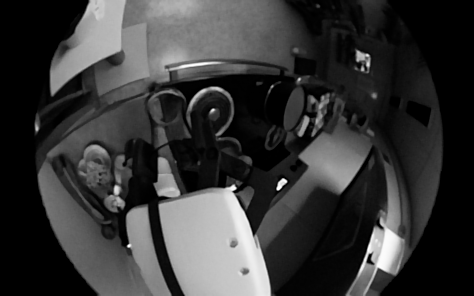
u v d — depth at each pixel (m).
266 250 0.446
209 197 0.063
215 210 0.058
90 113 0.422
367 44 2.751
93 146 0.181
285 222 0.565
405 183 0.480
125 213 0.075
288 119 0.604
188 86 0.339
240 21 1.037
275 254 0.424
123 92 0.718
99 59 0.141
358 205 0.308
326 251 0.287
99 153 0.194
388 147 1.128
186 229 0.053
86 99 0.452
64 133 0.144
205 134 0.096
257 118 0.619
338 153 1.066
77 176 0.151
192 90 0.354
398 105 1.052
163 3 0.482
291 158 0.861
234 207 0.060
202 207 0.060
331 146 1.169
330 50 2.705
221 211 0.058
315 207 0.619
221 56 1.170
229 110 0.493
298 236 0.487
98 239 0.170
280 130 0.816
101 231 0.208
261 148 0.774
